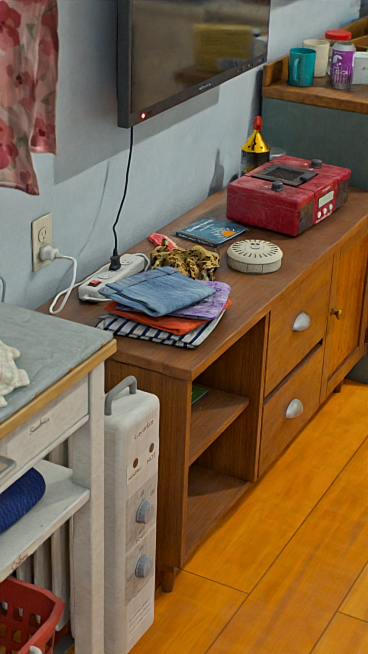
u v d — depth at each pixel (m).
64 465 2.192
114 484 2.096
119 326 2.361
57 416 1.745
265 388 2.681
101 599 2.037
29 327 1.809
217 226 2.903
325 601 2.579
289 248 2.814
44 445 1.731
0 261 2.342
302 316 2.766
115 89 2.588
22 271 2.425
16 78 1.655
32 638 1.924
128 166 2.636
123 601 2.218
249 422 2.710
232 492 2.742
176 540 2.448
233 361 2.664
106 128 2.593
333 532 2.811
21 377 1.633
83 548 1.965
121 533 2.143
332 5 3.670
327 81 3.335
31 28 1.612
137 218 2.830
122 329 2.352
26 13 1.605
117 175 2.690
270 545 2.757
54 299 2.498
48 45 1.656
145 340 2.348
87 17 2.415
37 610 2.048
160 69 2.509
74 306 2.482
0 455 1.614
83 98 2.476
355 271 3.136
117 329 2.354
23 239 2.399
